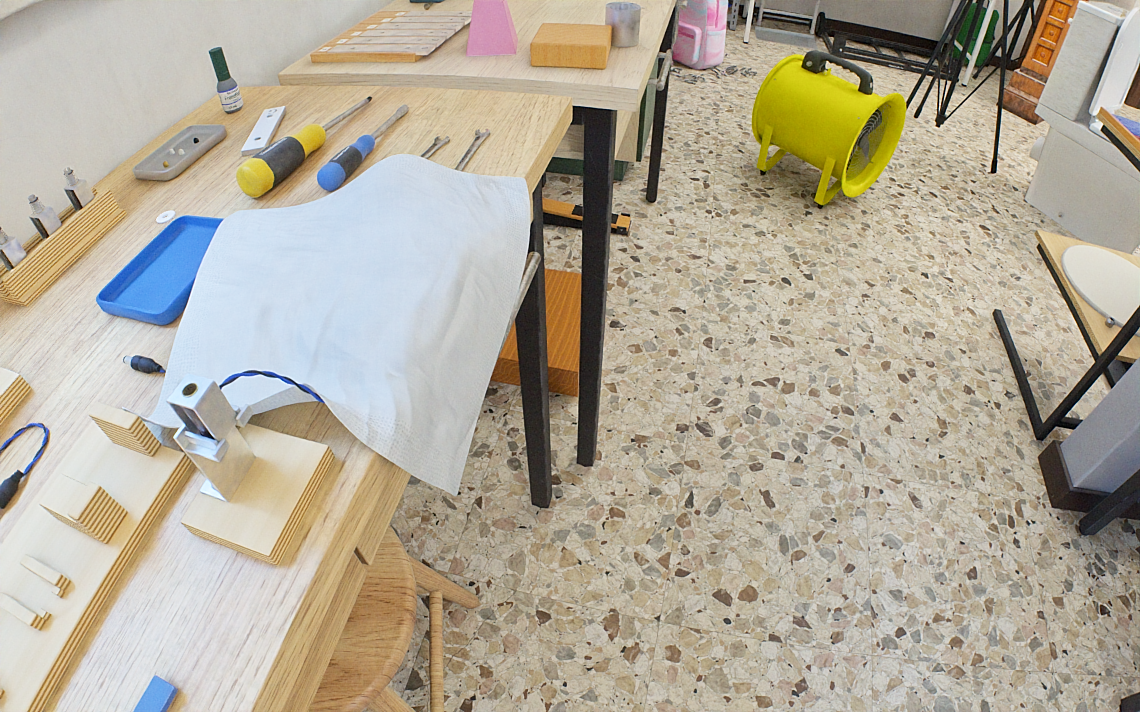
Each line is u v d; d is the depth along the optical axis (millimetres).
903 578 1021
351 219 407
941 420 1279
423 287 361
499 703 898
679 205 1886
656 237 1763
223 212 458
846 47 3033
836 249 1735
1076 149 1704
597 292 866
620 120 738
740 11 3516
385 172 417
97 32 480
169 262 408
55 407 313
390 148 522
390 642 552
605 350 1445
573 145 740
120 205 480
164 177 500
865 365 1404
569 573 1060
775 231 1793
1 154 415
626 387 1365
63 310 378
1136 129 990
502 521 1135
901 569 1035
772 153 2156
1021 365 1367
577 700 901
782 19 3477
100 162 529
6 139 416
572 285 1470
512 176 480
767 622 983
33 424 300
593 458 1187
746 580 1040
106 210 450
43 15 416
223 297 359
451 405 368
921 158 2195
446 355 361
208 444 224
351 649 546
